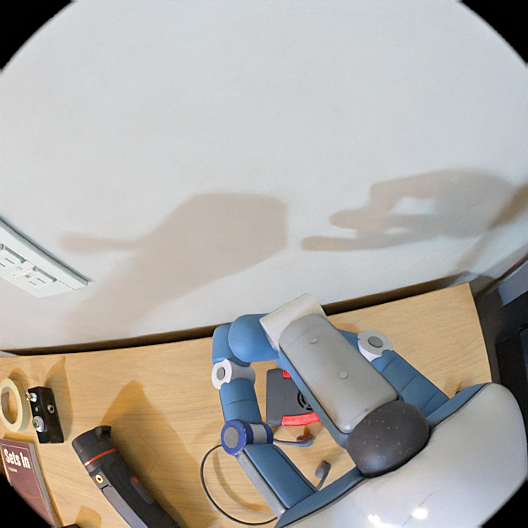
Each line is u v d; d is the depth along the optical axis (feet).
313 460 0.978
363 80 0.334
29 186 0.383
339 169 0.510
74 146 0.349
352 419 0.190
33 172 0.360
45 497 0.922
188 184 0.490
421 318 1.121
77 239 0.561
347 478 0.187
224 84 0.324
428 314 1.121
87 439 0.921
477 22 0.202
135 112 0.332
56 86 0.247
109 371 1.220
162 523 0.806
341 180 0.539
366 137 0.440
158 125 0.363
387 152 0.476
